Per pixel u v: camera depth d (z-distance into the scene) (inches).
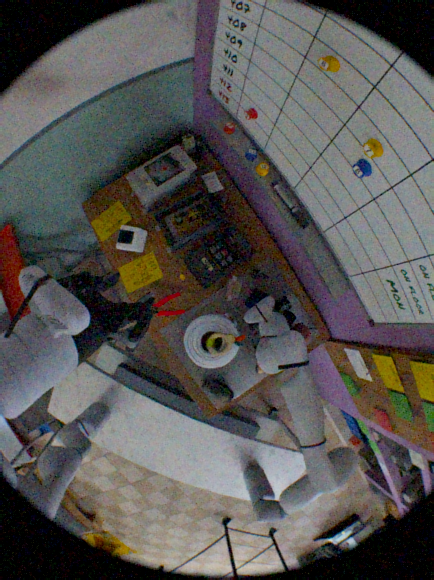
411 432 23.51
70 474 15.34
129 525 55.24
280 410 65.03
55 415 33.97
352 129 13.25
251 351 34.59
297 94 15.07
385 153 12.16
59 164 26.91
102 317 11.38
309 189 21.94
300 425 18.60
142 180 30.89
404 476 39.54
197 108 31.74
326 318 35.42
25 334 7.23
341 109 12.81
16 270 27.53
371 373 28.46
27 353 6.85
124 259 34.13
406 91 7.79
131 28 13.92
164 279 34.41
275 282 35.84
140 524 55.85
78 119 22.25
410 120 8.94
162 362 63.45
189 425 36.41
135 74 20.87
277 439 64.05
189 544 56.25
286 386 19.74
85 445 23.25
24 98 13.95
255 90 18.58
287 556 58.07
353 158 14.93
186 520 57.96
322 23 8.14
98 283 13.24
